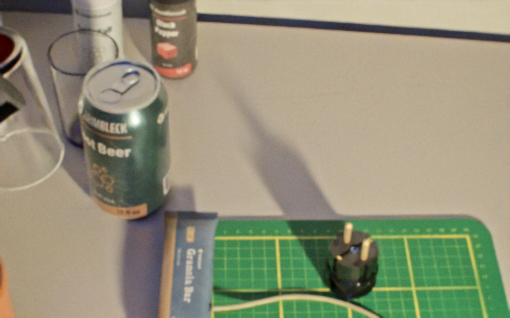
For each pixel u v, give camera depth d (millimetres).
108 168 728
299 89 890
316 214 787
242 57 919
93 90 707
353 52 929
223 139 843
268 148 837
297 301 725
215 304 721
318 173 819
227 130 851
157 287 732
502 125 866
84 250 755
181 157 827
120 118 694
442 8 950
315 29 980
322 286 735
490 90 898
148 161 728
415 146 844
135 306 720
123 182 736
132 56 916
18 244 756
